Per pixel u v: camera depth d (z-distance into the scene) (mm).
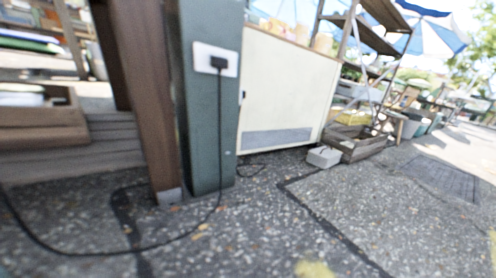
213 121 518
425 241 658
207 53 422
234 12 428
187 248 446
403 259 563
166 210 531
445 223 789
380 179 1040
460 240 707
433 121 2738
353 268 497
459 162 1785
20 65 1456
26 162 382
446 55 3181
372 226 667
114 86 679
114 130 578
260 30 631
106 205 502
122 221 470
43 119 409
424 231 708
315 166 1005
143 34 355
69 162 409
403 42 3373
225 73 470
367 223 676
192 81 436
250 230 534
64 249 386
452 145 2548
